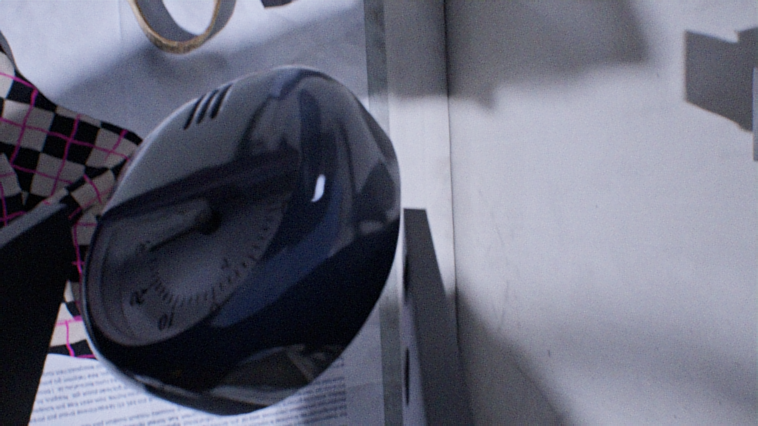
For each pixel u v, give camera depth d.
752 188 0.222
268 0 0.101
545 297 0.342
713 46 0.233
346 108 0.101
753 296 0.225
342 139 0.096
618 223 0.286
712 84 0.234
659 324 0.267
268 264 0.086
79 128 0.332
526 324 0.362
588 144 0.301
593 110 0.296
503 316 0.384
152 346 0.090
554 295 0.335
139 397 0.354
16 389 0.095
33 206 0.325
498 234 0.383
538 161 0.339
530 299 0.356
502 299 0.384
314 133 0.095
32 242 0.099
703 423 0.250
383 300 0.415
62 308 0.315
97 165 0.335
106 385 0.347
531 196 0.348
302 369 0.094
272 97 0.104
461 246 0.428
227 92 0.113
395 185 0.106
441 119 0.427
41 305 0.101
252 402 0.096
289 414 0.391
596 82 0.292
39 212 0.105
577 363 0.321
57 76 0.329
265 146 0.097
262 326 0.085
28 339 0.098
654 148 0.263
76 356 0.337
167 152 0.112
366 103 0.402
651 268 0.269
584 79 0.300
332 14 0.389
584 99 0.301
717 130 0.234
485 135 0.388
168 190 0.107
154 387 0.092
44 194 0.327
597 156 0.295
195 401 0.094
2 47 0.318
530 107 0.342
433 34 0.421
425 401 0.056
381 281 0.098
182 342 0.087
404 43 0.413
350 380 0.407
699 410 0.251
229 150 0.101
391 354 0.419
